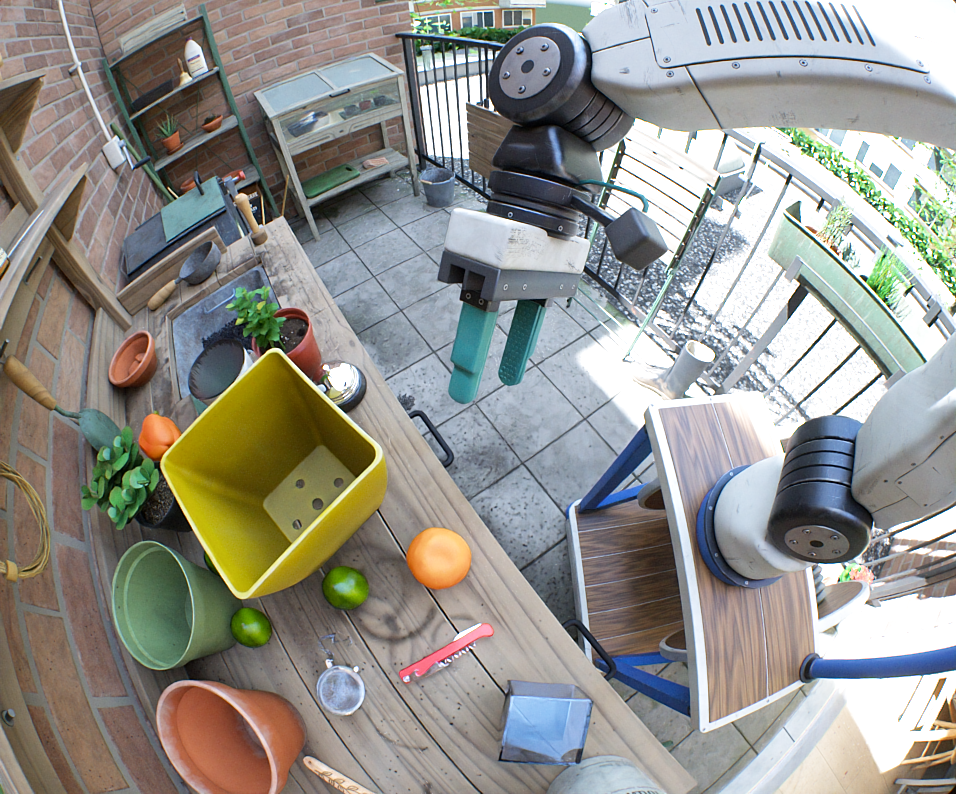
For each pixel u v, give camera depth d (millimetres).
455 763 300
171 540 435
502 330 1714
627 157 1101
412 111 2103
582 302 1781
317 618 393
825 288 638
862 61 53
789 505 282
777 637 366
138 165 895
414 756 305
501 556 428
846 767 466
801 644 350
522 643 375
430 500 466
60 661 164
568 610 1130
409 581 417
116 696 211
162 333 646
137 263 769
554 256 245
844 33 51
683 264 1926
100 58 658
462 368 270
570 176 203
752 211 2275
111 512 304
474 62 3901
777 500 311
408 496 470
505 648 373
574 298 1695
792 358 1585
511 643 376
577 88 165
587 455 1403
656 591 1002
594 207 201
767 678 337
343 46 1566
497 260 209
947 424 119
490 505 1329
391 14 1522
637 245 178
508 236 201
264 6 1095
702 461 517
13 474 190
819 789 462
